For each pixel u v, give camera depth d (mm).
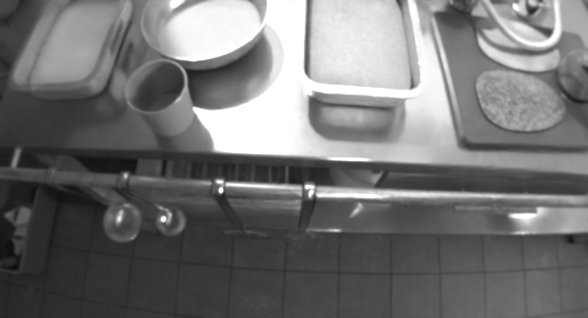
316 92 536
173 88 558
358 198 526
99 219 1410
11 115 567
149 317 1273
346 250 1378
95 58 576
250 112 565
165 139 547
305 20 558
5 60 1280
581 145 535
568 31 659
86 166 1496
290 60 602
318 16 595
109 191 976
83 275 1322
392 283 1330
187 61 527
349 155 539
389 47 575
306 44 574
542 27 637
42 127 556
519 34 613
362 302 1305
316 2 605
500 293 1305
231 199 1124
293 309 1296
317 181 1225
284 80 587
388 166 550
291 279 1337
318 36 574
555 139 538
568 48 619
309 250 1378
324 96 542
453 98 572
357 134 552
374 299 1309
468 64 589
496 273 1336
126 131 553
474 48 604
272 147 543
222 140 547
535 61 592
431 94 581
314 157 538
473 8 637
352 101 553
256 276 1340
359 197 526
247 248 1379
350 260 1364
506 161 538
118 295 1299
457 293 1311
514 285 1314
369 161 538
